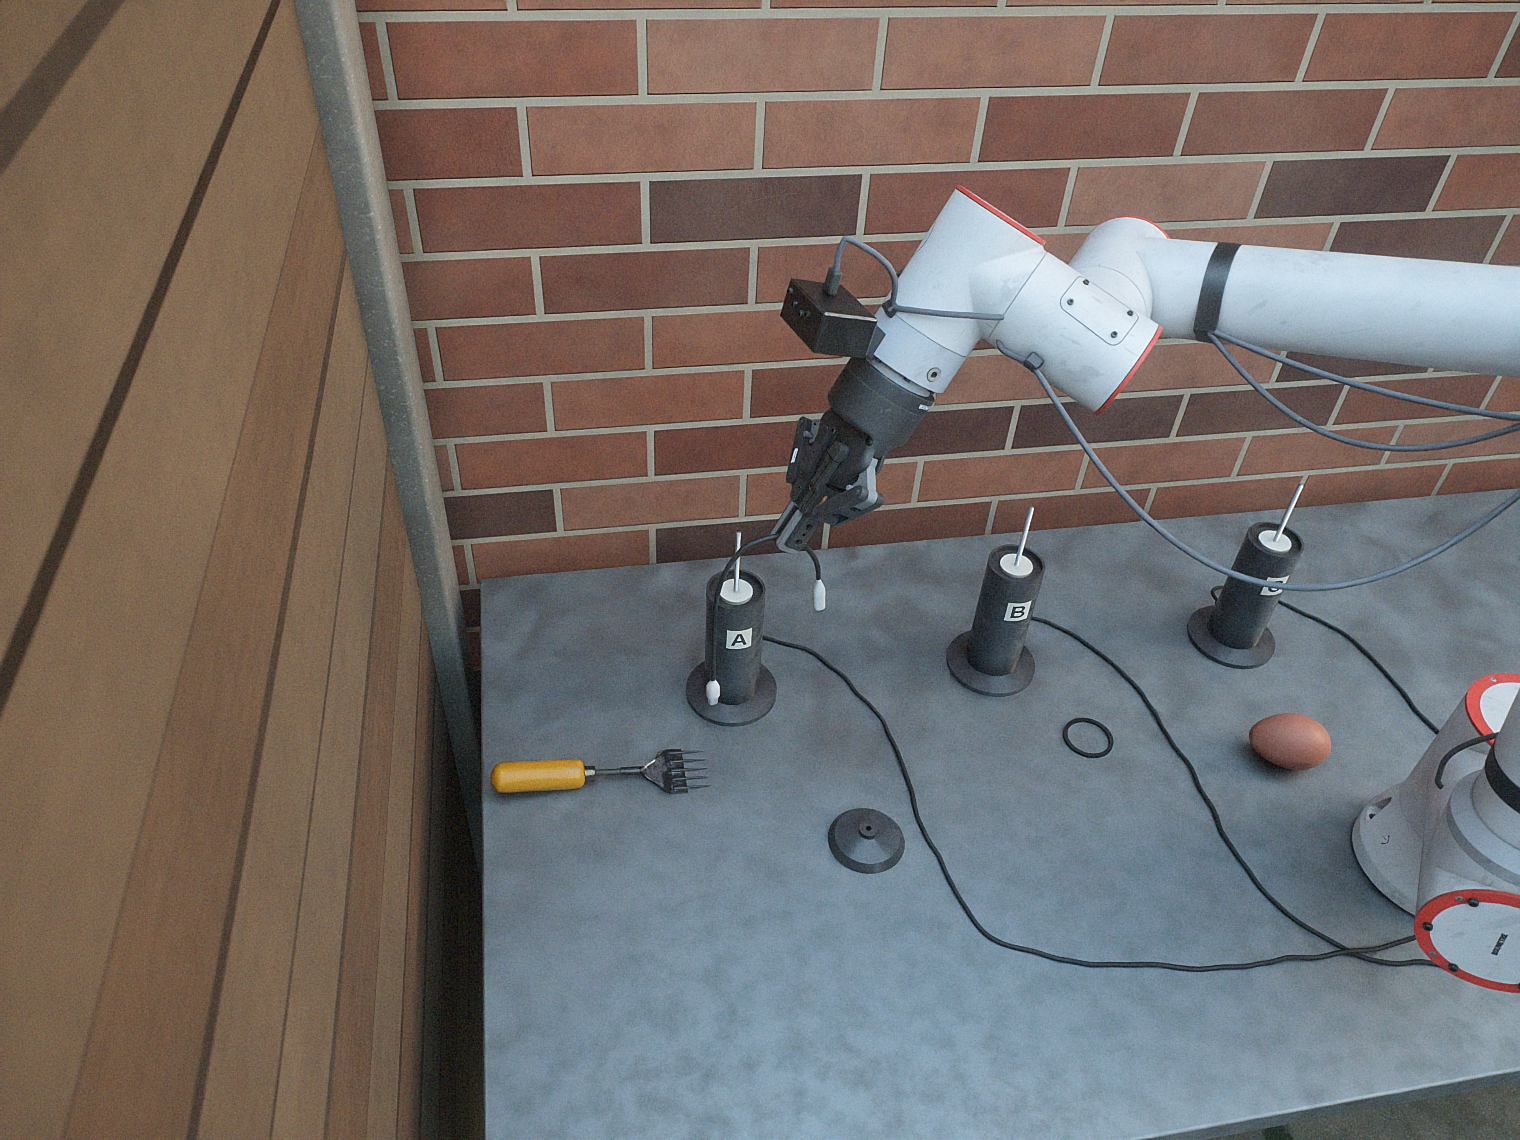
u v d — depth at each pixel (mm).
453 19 998
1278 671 1325
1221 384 1438
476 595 1449
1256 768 1218
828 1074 956
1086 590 1412
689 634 1325
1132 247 904
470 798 1560
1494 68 1211
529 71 1038
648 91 1069
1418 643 1370
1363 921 1087
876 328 868
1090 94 1149
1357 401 1500
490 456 1311
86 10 453
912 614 1367
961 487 1475
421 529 1238
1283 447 1532
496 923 1044
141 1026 419
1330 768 1223
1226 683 1307
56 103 416
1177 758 1223
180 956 464
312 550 770
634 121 1085
